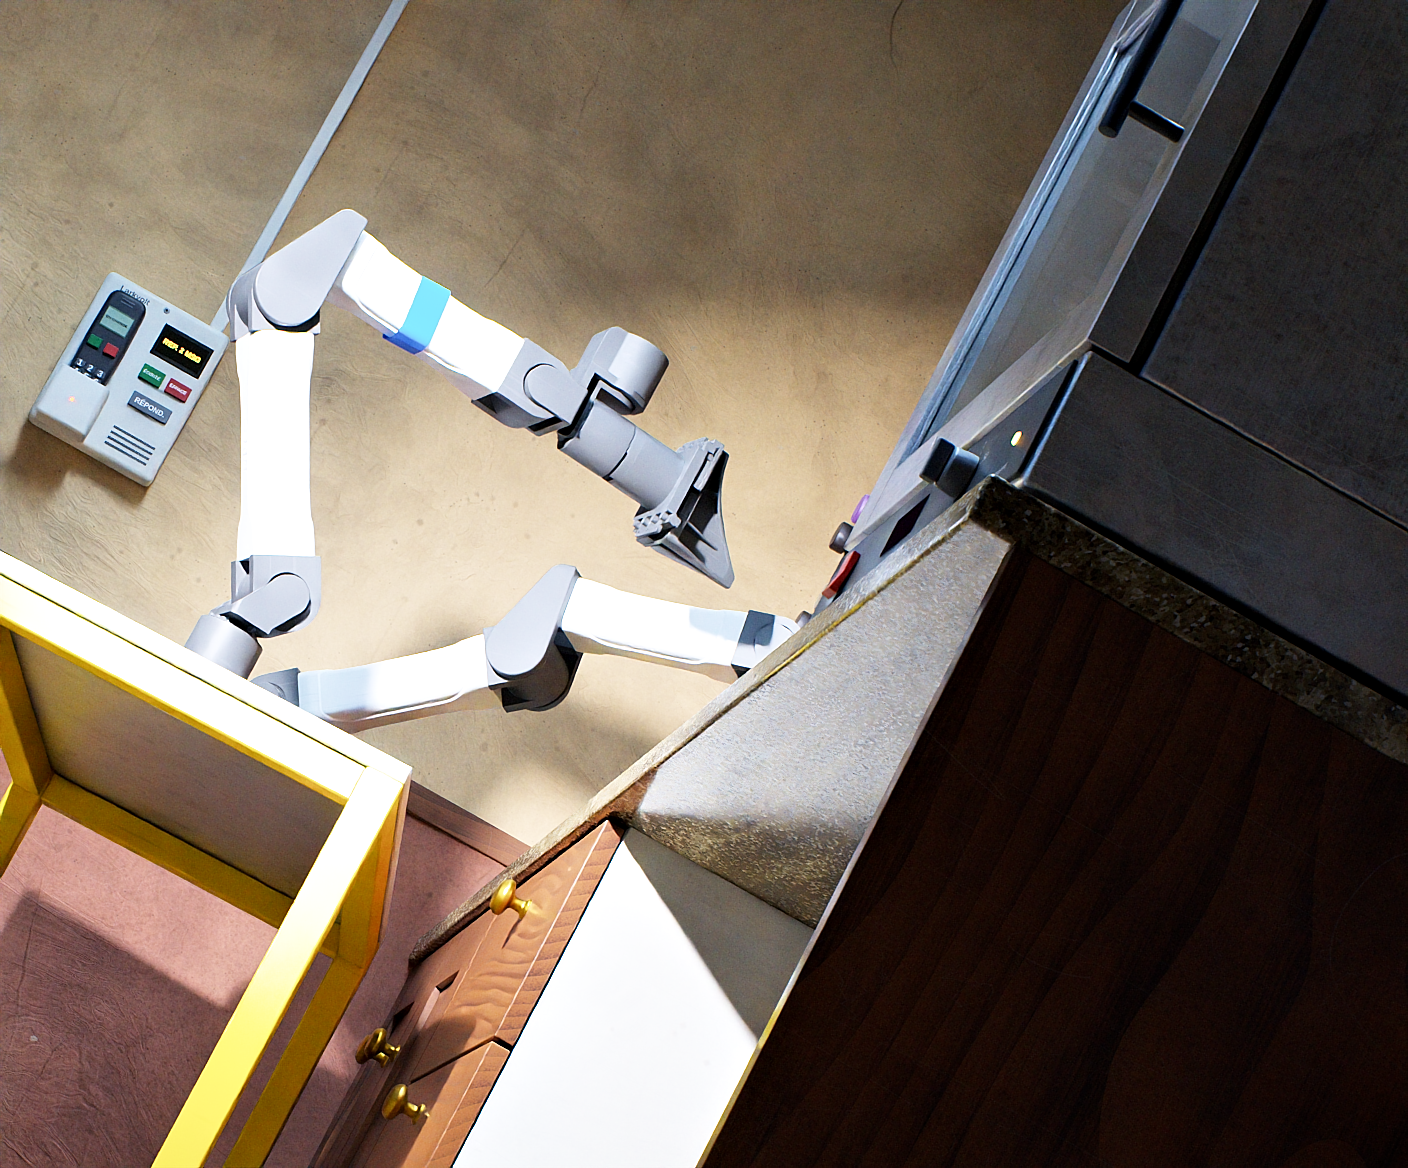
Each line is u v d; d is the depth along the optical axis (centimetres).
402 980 386.0
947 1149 175.5
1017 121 410.0
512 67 402.6
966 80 409.9
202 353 389.6
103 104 395.4
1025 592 180.1
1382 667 186.5
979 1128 175.9
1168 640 180.8
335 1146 371.2
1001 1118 176.1
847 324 403.7
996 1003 176.9
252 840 331.9
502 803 390.5
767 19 407.6
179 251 394.3
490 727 391.5
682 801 262.5
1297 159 189.9
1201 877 179.3
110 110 395.4
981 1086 176.2
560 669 330.5
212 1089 271.4
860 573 222.3
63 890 382.4
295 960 273.6
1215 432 187.0
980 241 407.3
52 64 395.3
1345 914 180.1
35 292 391.4
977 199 408.0
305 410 295.9
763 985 277.5
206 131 396.6
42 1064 379.5
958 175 408.1
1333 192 189.9
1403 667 186.6
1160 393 186.9
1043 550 180.6
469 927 345.3
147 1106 380.4
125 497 389.5
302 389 295.7
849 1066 175.4
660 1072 275.4
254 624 292.2
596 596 328.1
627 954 276.3
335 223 294.8
